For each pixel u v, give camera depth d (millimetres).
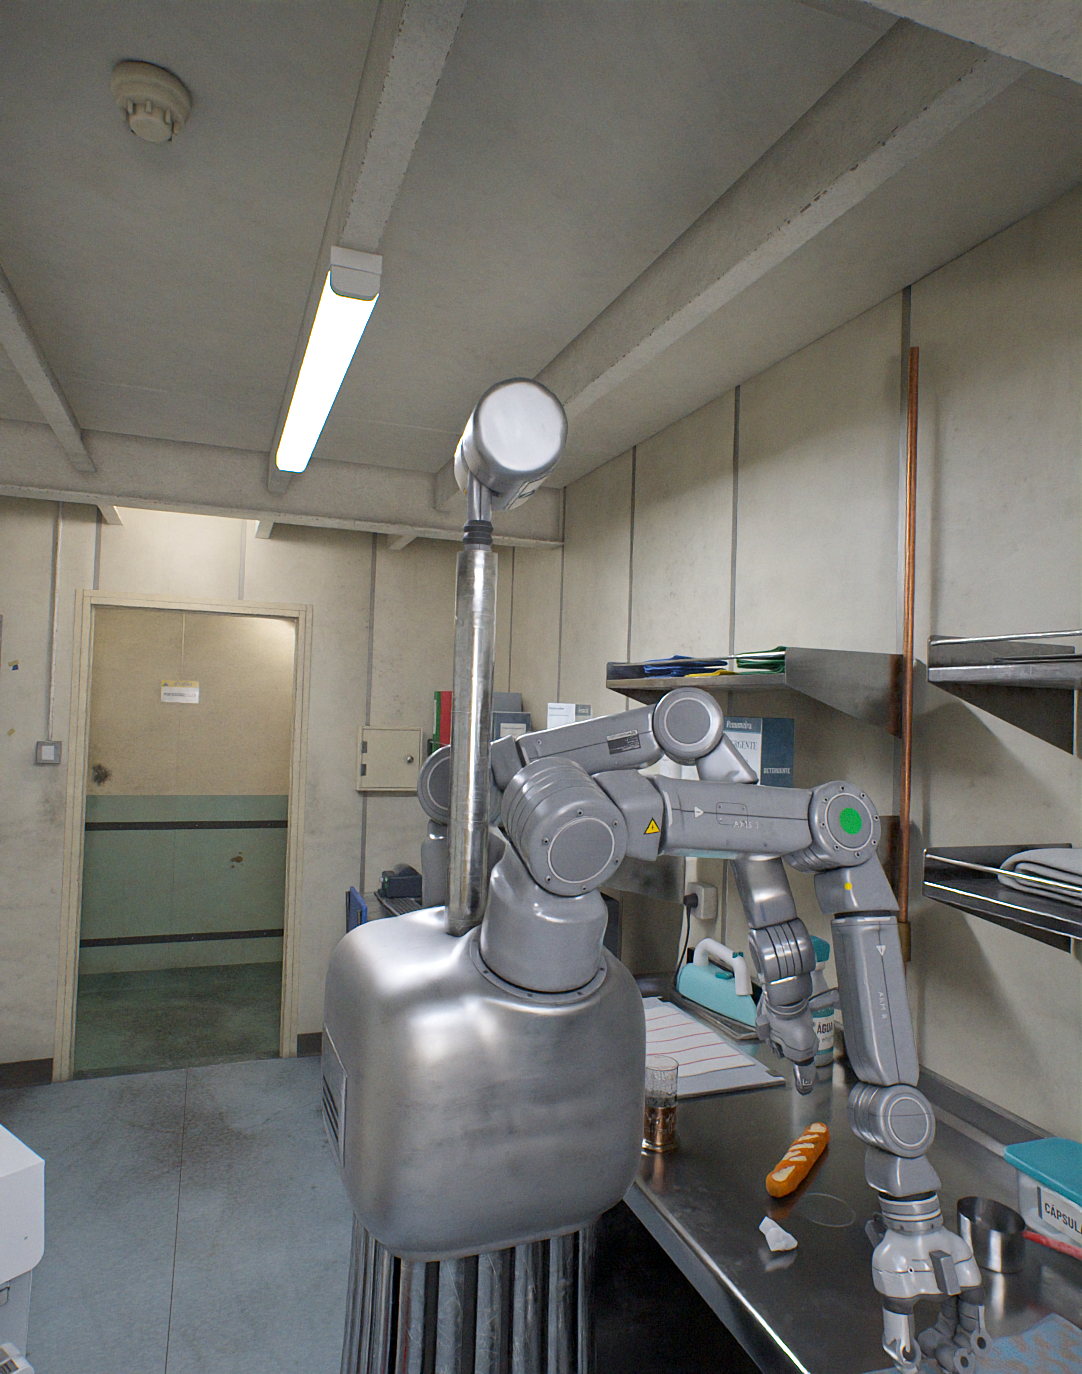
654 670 2228
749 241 1372
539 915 901
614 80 1200
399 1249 904
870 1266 1124
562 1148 932
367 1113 898
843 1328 1011
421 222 1572
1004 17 787
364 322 1512
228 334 2089
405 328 2025
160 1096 3574
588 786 912
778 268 1690
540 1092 921
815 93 1213
